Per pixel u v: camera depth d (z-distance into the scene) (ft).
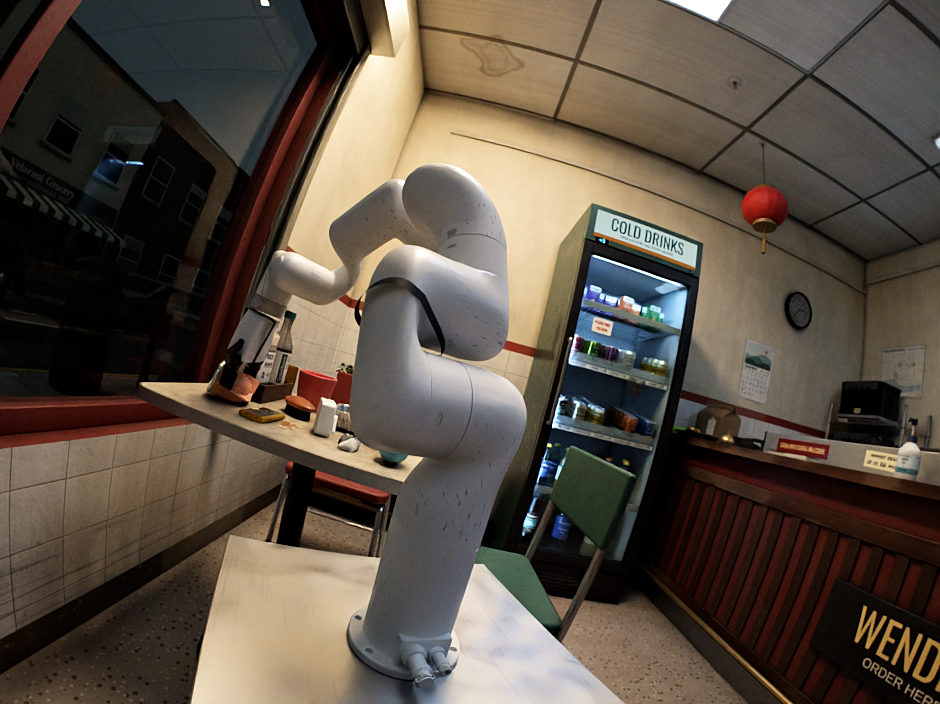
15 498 1.534
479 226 1.401
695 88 5.974
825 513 3.037
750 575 3.826
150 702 1.738
